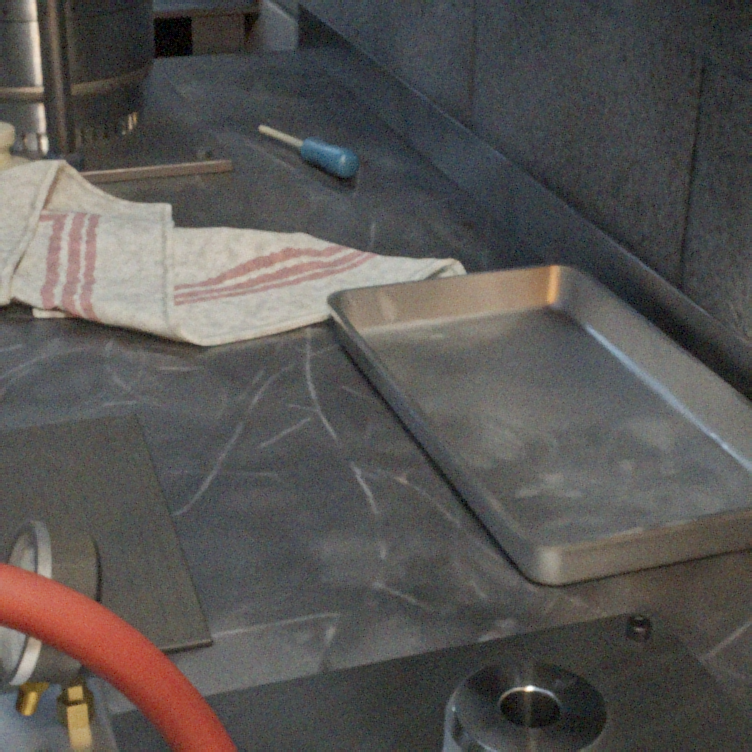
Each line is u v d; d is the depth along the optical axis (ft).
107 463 3.059
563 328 3.725
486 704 1.951
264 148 5.000
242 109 5.404
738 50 3.194
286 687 2.341
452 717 1.934
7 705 2.138
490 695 1.967
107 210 4.353
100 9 4.650
